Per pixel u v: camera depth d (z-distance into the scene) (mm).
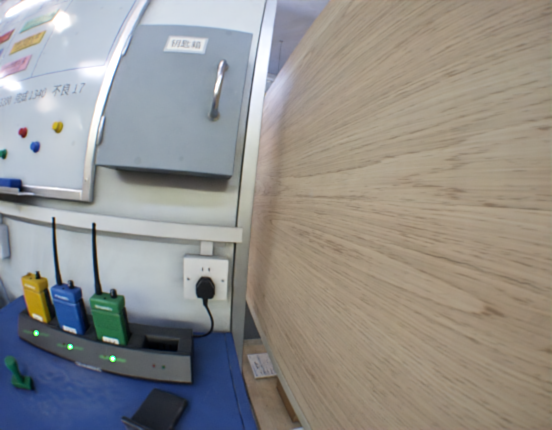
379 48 156
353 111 202
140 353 249
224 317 451
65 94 306
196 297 394
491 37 52
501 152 66
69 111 315
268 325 414
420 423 69
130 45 287
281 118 450
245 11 425
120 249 383
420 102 120
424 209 120
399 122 143
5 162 253
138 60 296
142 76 302
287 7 2094
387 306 139
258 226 570
